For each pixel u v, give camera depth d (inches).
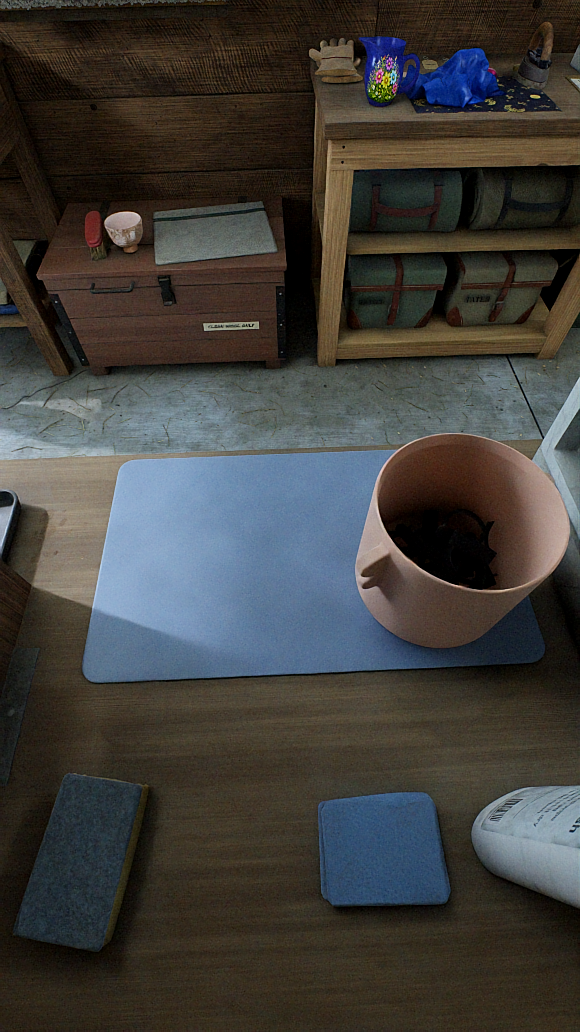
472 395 69.69
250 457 23.05
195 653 17.89
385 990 12.87
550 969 13.06
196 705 16.98
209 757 16.06
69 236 62.88
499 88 48.53
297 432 66.01
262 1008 12.70
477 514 18.42
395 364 73.51
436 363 73.57
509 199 57.17
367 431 66.00
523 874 11.56
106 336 66.38
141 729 16.56
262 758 16.03
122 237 57.45
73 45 56.06
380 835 14.05
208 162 67.19
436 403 68.85
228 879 14.25
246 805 15.29
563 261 74.11
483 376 71.89
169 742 16.33
